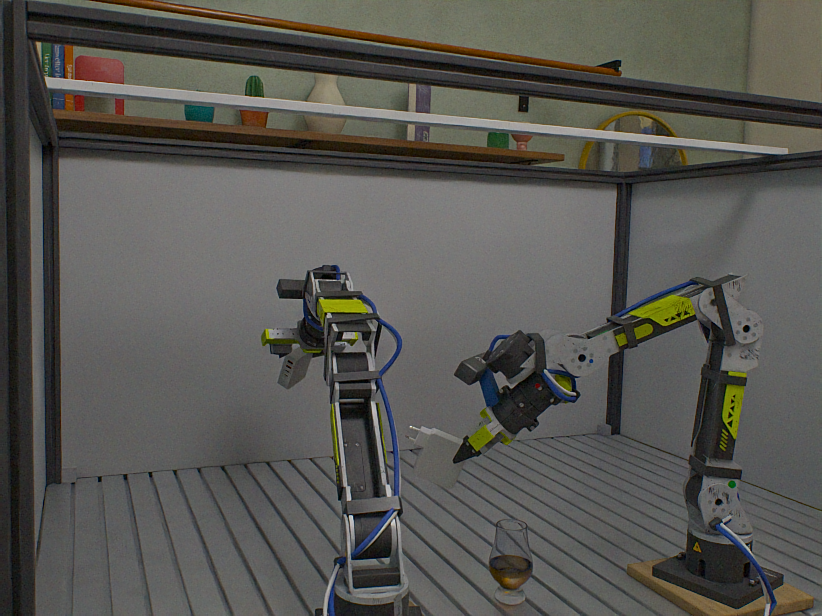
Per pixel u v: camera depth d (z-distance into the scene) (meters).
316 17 2.489
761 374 1.741
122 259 1.679
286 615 1.096
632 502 1.619
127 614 1.086
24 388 0.711
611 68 2.393
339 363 1.138
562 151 2.937
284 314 1.827
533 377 1.148
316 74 2.358
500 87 0.873
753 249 1.759
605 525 1.482
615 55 3.005
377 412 1.113
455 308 1.999
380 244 1.905
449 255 1.980
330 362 1.142
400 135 2.647
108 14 0.712
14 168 0.694
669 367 2.014
